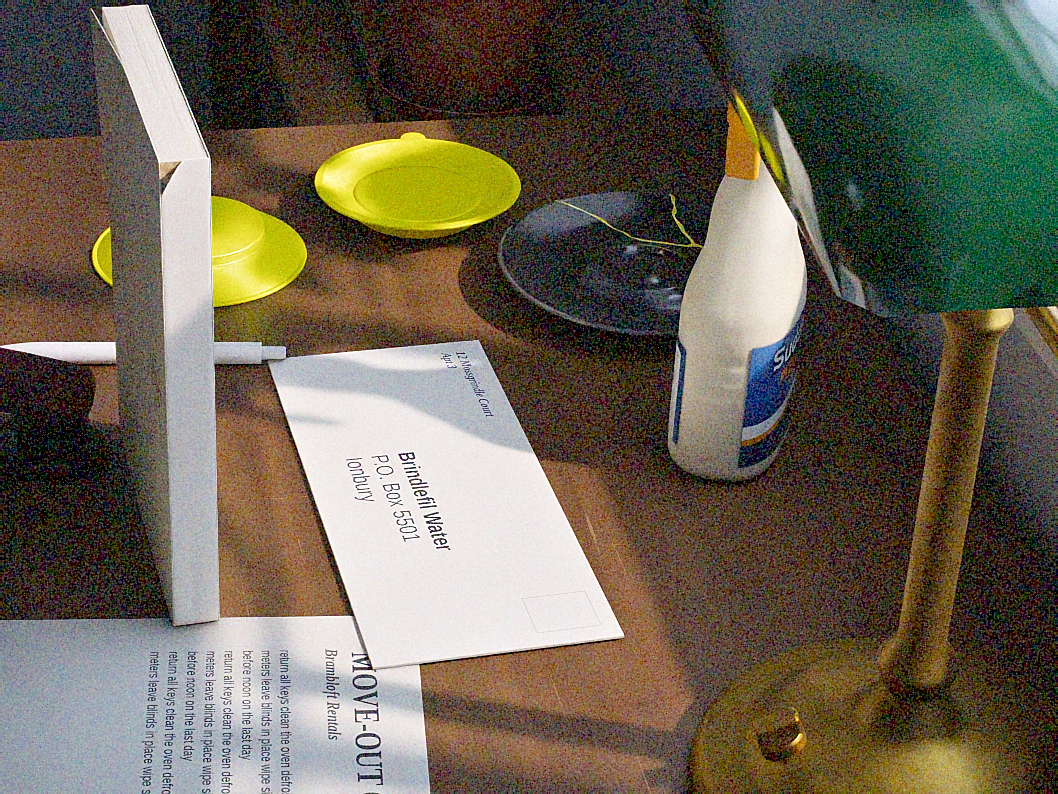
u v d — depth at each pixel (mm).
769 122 717
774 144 712
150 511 992
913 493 1074
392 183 1282
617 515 1047
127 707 917
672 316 1183
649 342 1175
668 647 969
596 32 1822
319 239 1247
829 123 677
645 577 1009
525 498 1050
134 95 896
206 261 875
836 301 1220
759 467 1071
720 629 981
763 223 1022
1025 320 1053
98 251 1219
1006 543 1044
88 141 1330
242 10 1871
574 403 1124
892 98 660
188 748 899
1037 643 984
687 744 918
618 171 1333
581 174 1327
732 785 878
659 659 962
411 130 1364
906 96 657
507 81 1514
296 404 1106
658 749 915
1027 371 1086
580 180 1321
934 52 667
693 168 1341
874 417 1127
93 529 1017
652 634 976
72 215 1256
